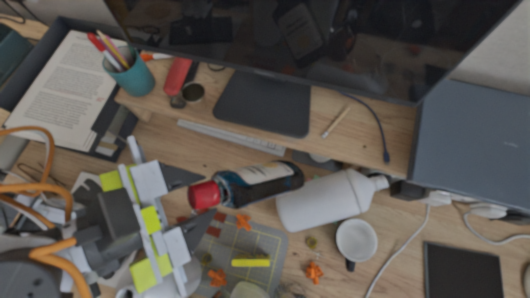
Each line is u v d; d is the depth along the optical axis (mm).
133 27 411
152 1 352
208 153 627
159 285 355
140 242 263
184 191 593
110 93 540
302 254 539
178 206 580
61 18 636
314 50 356
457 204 574
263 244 545
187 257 287
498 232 550
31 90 585
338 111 529
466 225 557
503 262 528
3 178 1370
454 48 296
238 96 530
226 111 517
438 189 418
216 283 515
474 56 460
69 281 202
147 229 261
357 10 286
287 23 327
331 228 558
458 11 258
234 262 443
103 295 514
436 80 346
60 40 647
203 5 336
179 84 493
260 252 539
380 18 288
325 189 473
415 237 549
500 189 399
